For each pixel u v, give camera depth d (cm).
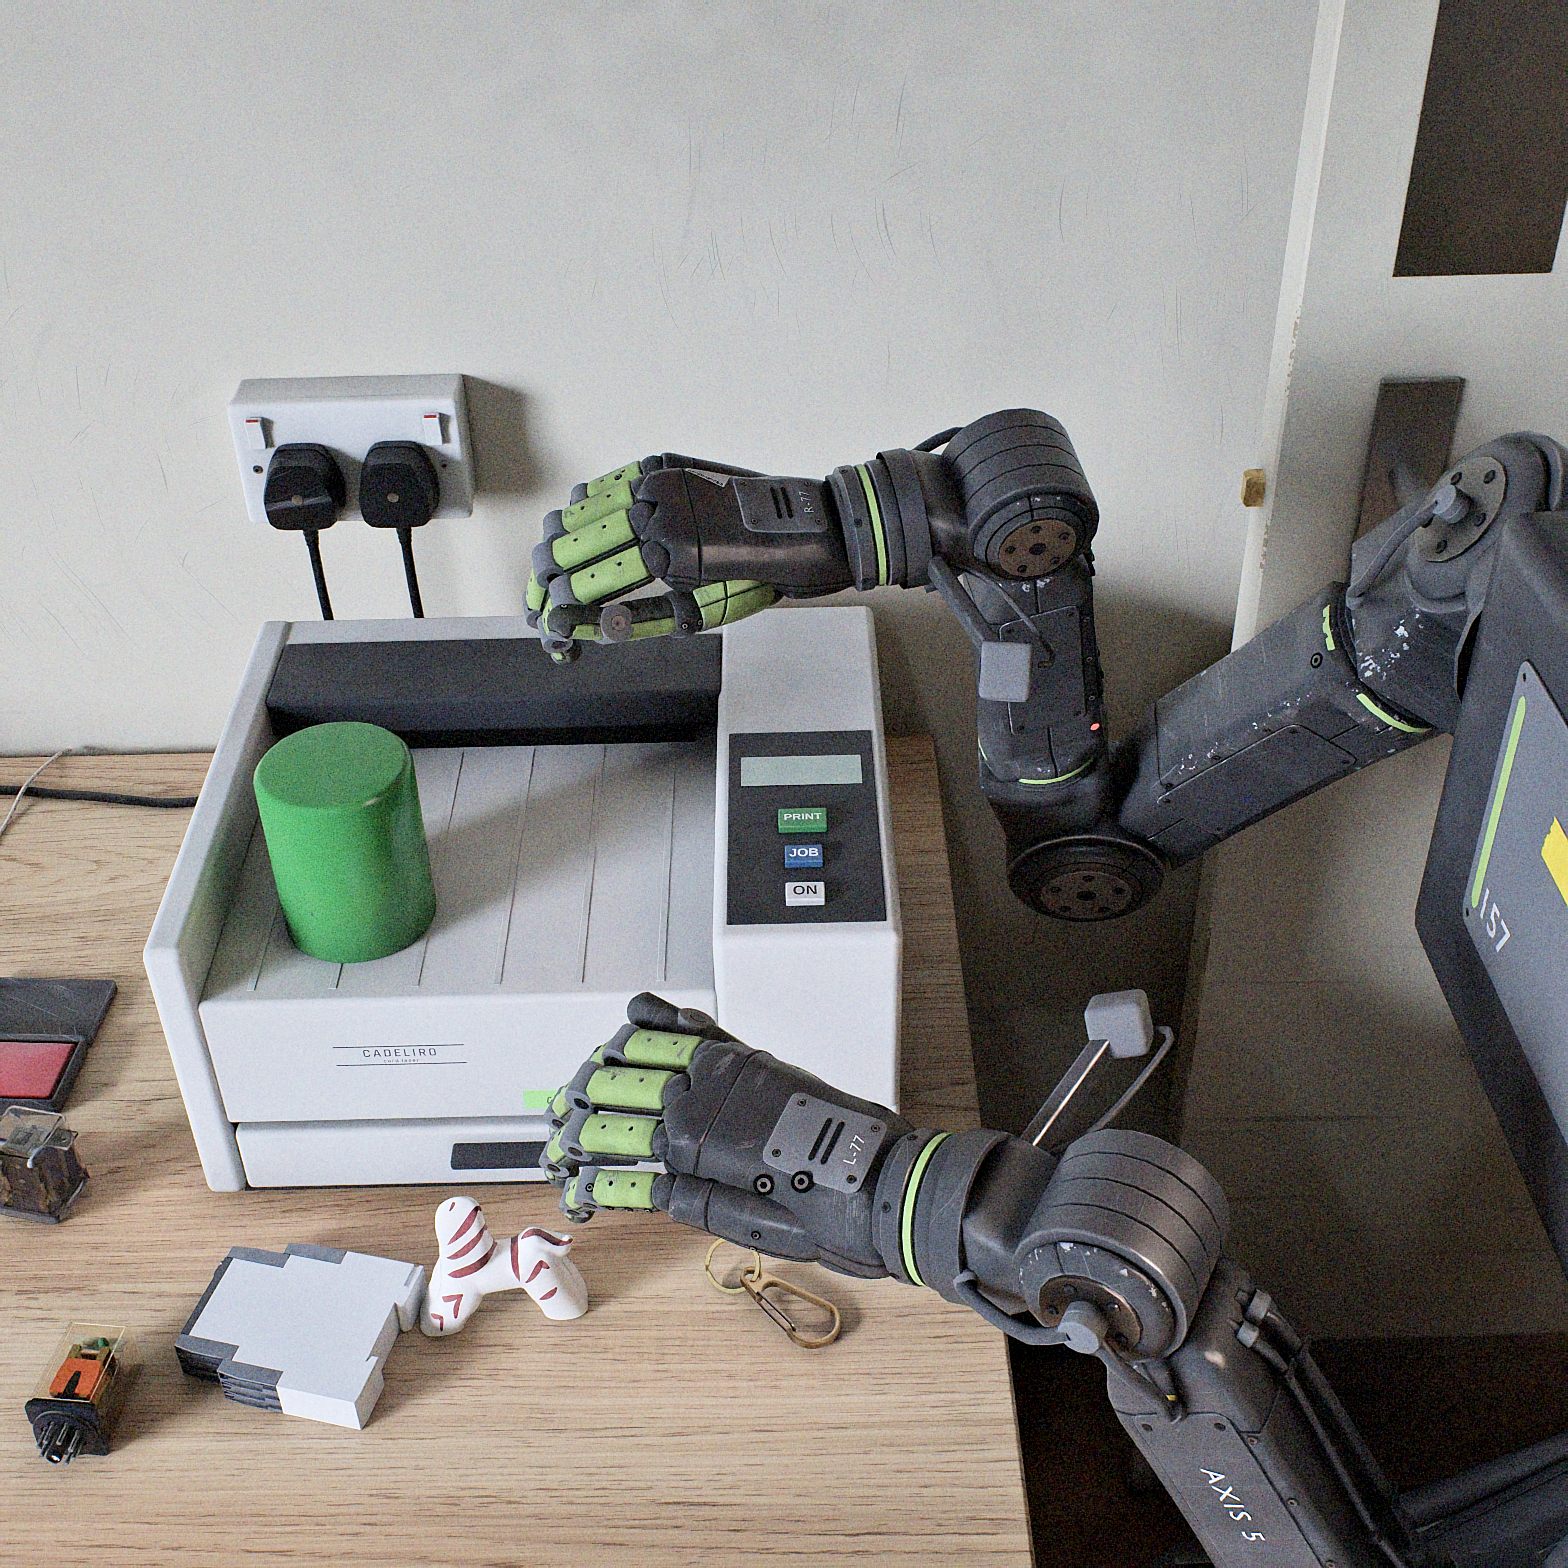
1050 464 92.3
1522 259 108.1
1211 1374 70.9
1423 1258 158.2
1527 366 112.1
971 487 93.0
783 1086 78.6
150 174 121.0
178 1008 101.6
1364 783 129.7
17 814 139.1
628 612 89.3
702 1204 76.2
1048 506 91.7
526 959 104.0
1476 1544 129.4
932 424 131.5
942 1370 100.7
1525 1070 85.0
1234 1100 147.3
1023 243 124.1
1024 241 124.0
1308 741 104.7
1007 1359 101.2
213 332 127.2
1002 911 157.0
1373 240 107.5
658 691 116.7
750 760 110.9
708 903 107.2
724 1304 104.3
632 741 118.8
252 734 114.4
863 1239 75.2
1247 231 123.8
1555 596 80.6
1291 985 140.4
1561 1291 160.8
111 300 125.8
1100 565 138.1
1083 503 92.8
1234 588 139.3
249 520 135.4
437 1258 107.2
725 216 122.9
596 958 103.9
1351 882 134.7
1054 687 103.8
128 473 133.2
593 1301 104.6
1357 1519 74.9
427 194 121.9
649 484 91.1
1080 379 129.7
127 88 117.9
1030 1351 188.1
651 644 120.7
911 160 120.9
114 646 141.4
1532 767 82.7
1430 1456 173.9
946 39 116.6
